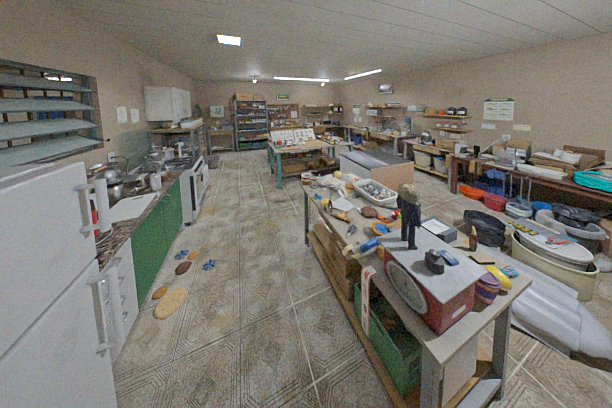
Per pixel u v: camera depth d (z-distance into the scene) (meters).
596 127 1.763
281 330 0.967
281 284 1.214
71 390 0.422
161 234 1.278
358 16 1.320
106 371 0.525
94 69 1.361
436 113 3.187
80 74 1.252
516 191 2.298
